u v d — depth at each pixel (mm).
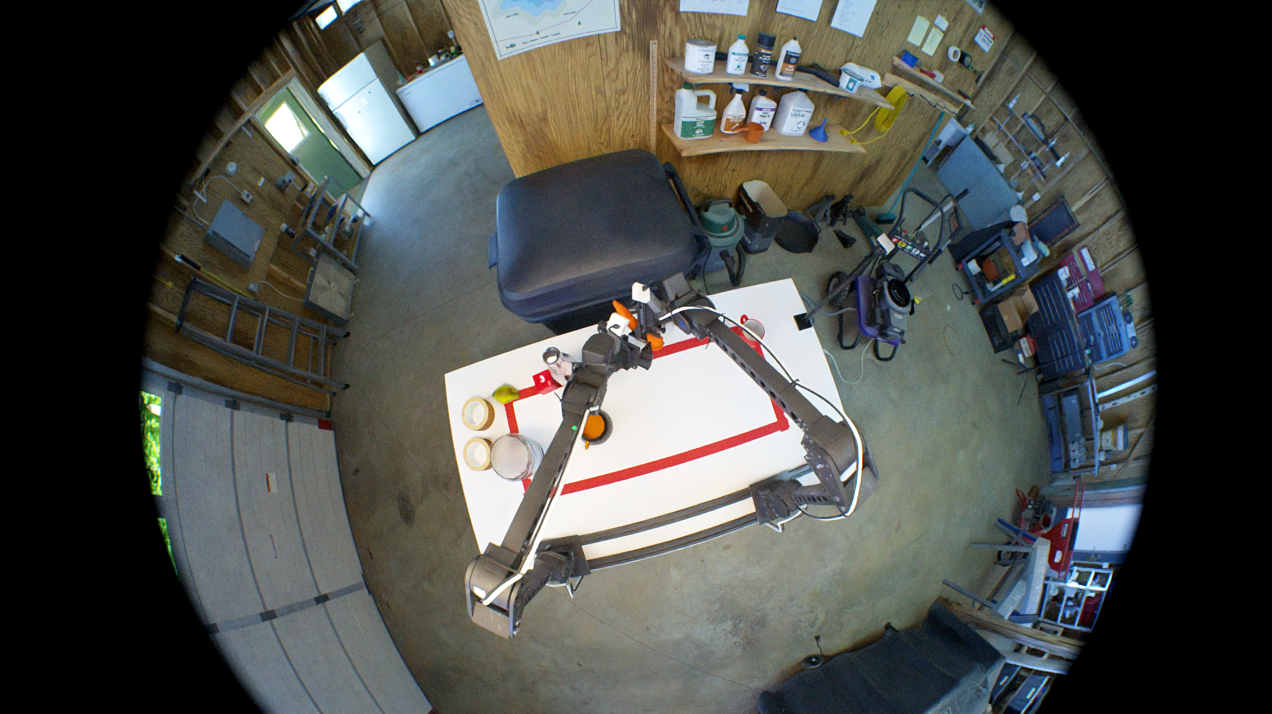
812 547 1576
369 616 1253
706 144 1113
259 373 1020
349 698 553
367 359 1848
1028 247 1167
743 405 994
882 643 1184
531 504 456
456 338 1871
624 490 938
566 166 959
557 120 974
